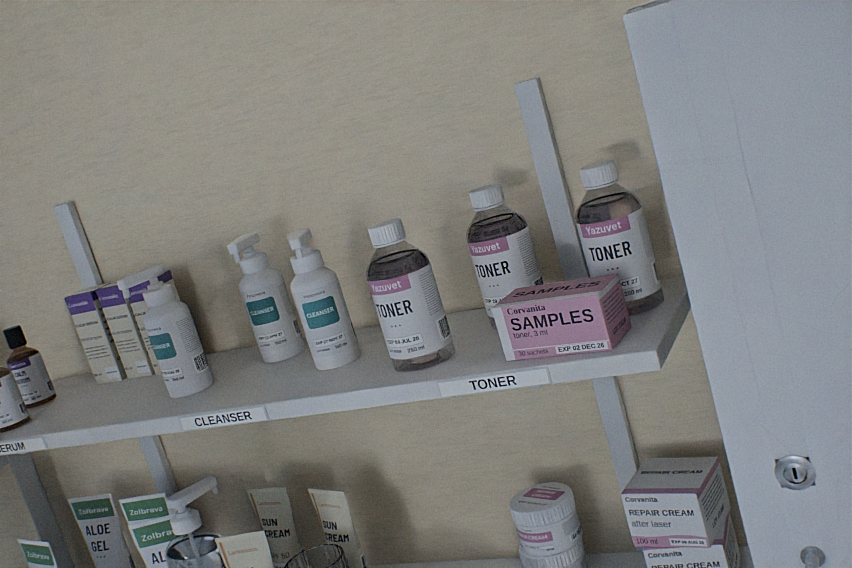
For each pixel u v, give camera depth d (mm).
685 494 969
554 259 1071
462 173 1081
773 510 788
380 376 959
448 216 1102
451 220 1102
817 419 753
